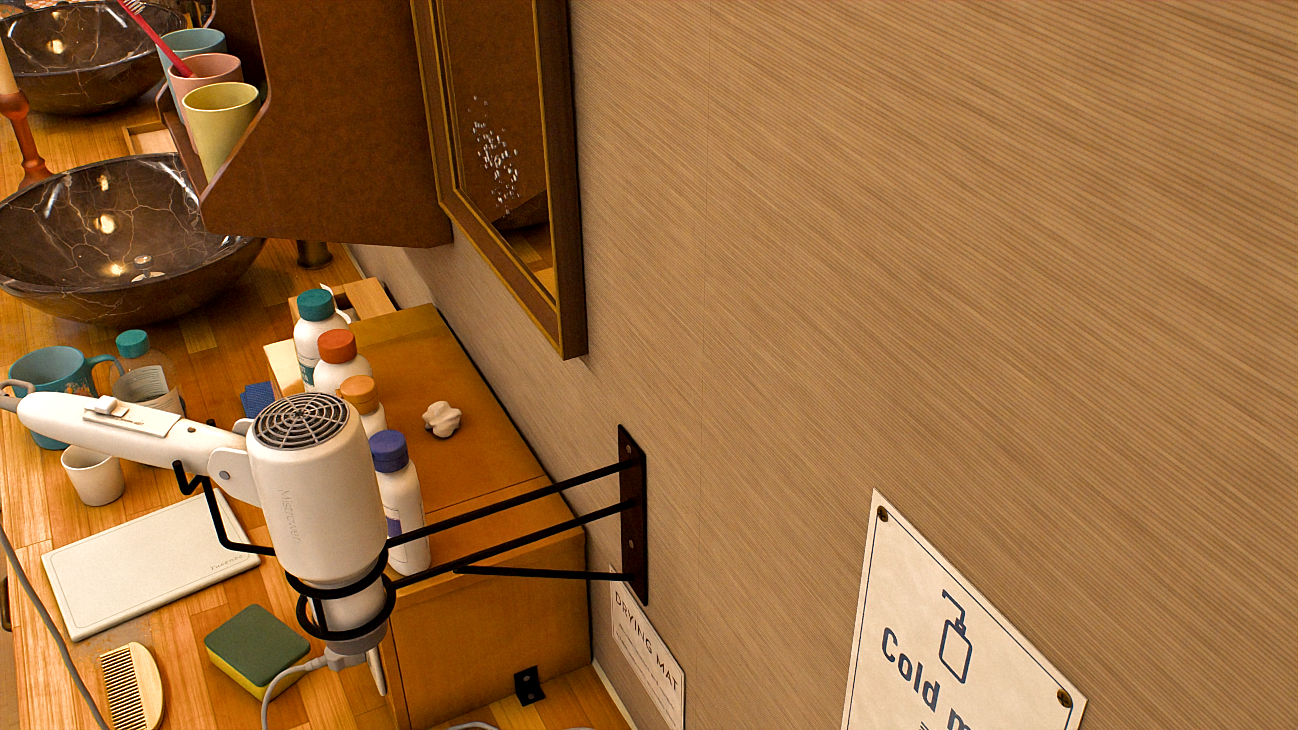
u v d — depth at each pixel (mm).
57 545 1329
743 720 857
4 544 889
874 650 643
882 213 527
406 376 1277
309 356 1171
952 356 509
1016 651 523
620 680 1124
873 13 494
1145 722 461
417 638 1052
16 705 2082
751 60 594
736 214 653
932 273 506
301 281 1796
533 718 1131
